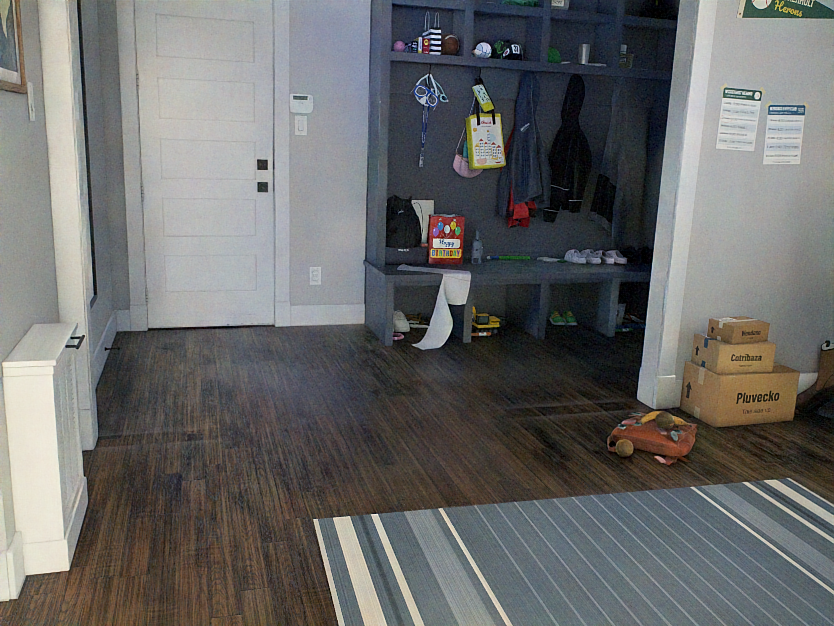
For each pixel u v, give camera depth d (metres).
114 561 2.282
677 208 3.590
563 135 5.329
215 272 5.027
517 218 5.370
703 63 3.461
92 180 4.055
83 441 3.052
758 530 2.609
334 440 3.262
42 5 2.688
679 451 3.187
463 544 2.446
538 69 5.000
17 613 2.021
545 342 5.033
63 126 2.790
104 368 4.134
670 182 3.622
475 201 5.396
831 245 3.916
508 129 5.346
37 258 2.571
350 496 2.755
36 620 1.995
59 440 2.171
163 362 4.281
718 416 3.573
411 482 2.887
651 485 2.938
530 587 2.222
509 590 2.203
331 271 5.230
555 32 5.286
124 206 4.768
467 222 5.413
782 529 2.623
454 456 3.142
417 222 5.073
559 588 2.222
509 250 5.552
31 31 2.578
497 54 5.008
